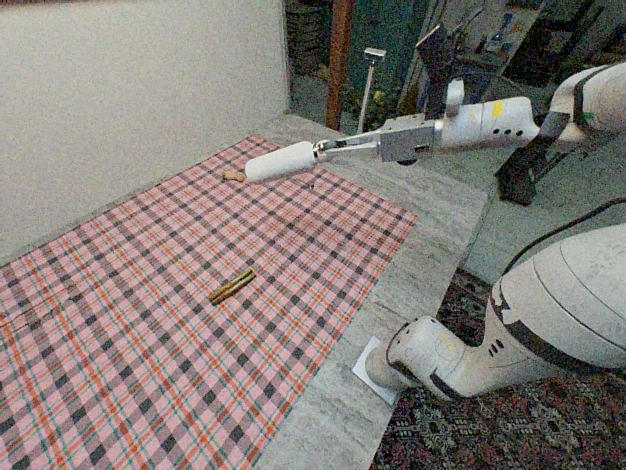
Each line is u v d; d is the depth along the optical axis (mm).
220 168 1080
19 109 629
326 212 918
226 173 1000
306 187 1010
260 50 1095
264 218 890
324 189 1004
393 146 396
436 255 802
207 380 558
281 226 867
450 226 887
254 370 574
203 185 1002
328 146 466
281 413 522
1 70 577
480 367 253
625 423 1065
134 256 771
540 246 1700
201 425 507
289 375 569
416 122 373
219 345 607
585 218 183
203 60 923
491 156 2429
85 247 788
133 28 721
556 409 1090
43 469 460
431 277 748
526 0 1790
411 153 392
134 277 723
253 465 470
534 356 184
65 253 772
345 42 1292
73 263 750
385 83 2458
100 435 493
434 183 1048
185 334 622
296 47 3527
